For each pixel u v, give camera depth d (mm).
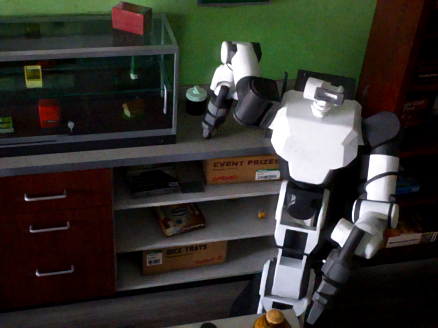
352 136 1966
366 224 1806
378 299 3224
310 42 2883
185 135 2680
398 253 3396
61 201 2578
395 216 1921
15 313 2986
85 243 2749
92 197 2604
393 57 2735
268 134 2701
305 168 2082
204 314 3064
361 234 1676
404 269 3409
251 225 3063
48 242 2695
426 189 3279
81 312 3019
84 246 2758
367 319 3115
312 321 1718
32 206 2559
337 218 3473
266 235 3041
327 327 2843
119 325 2975
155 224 3019
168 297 3132
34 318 2971
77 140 2498
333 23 2852
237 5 2672
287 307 2588
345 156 2002
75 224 2670
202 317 3049
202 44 2758
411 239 3382
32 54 2236
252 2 2680
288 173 2130
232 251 3254
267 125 2066
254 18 2742
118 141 2547
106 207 2654
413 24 2558
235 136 2702
